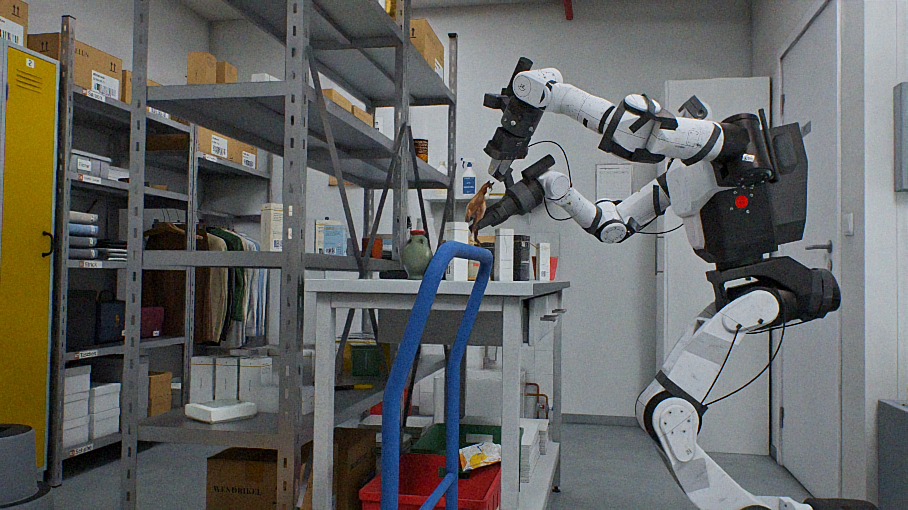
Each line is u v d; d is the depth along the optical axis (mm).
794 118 3490
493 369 4764
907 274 2508
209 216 5206
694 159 1648
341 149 2443
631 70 4675
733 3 4565
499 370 4717
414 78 3031
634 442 4148
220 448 3860
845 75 2756
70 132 3184
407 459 2087
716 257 1862
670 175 1972
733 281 3954
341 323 5007
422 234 1821
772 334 3903
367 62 2748
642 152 1618
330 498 1639
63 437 3213
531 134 1799
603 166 4684
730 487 1853
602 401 4645
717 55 4574
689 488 1854
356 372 2568
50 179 3104
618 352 4635
